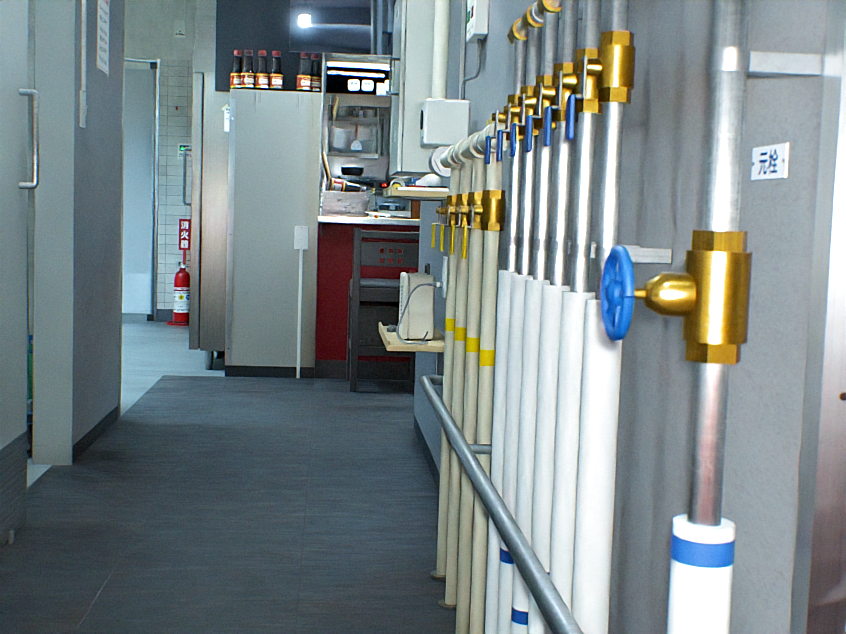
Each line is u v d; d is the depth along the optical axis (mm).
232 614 2464
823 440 854
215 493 3510
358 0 5833
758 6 1001
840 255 843
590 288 1613
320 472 3843
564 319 1359
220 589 2623
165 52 8589
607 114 1216
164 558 2842
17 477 2995
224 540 3014
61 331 3787
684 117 1203
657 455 1268
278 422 4731
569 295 1352
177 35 8556
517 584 1646
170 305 8759
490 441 2099
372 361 6051
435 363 3812
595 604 1248
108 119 4319
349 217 5752
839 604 867
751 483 988
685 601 888
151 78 8645
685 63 1205
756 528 974
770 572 942
